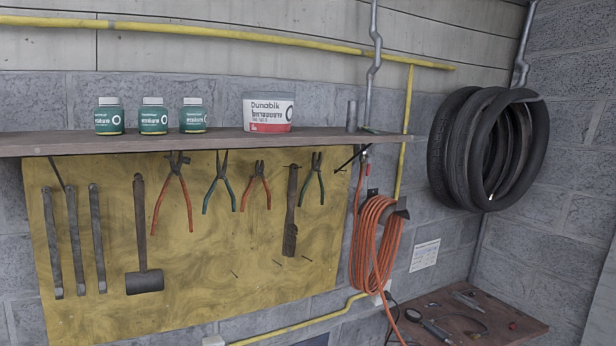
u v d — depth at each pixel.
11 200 0.668
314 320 1.085
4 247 0.680
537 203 1.229
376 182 1.078
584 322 1.139
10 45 0.618
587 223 1.109
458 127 0.992
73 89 0.674
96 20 0.644
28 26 0.624
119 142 0.506
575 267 1.144
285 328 1.044
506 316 1.220
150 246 0.779
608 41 1.055
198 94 0.783
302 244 0.960
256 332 1.014
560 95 1.154
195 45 0.767
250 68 0.831
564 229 1.161
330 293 1.108
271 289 0.953
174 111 0.769
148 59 0.733
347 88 0.947
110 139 0.530
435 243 1.304
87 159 0.684
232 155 0.811
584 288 1.131
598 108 1.075
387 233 1.093
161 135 0.600
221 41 0.788
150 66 0.738
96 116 0.569
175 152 0.756
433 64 1.048
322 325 1.133
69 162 0.671
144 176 0.739
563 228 1.165
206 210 0.816
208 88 0.789
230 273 0.883
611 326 1.056
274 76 0.862
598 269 1.096
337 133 0.731
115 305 0.775
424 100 1.095
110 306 0.771
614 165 1.049
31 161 0.640
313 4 0.862
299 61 0.881
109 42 0.693
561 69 1.150
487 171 1.276
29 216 0.659
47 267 0.694
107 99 0.568
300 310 1.068
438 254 1.346
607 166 1.062
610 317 1.056
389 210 0.958
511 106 1.085
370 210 1.002
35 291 0.725
